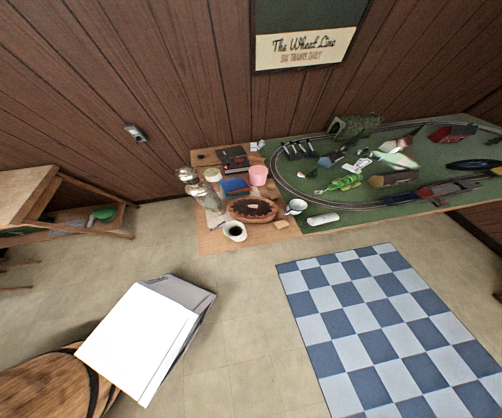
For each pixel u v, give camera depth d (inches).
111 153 36.15
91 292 45.00
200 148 39.90
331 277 44.61
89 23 17.62
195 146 38.90
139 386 23.98
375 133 40.12
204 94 27.32
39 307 43.25
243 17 19.35
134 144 34.89
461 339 35.74
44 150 32.17
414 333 36.68
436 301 40.22
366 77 29.77
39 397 21.88
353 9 20.34
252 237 24.13
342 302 40.92
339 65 26.41
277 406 31.12
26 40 17.96
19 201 28.82
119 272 48.07
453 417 29.35
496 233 45.84
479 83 36.22
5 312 42.86
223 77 25.31
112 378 24.61
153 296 31.29
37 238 48.34
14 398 20.78
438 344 35.39
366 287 42.76
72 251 52.88
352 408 30.46
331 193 28.74
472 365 33.24
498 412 29.48
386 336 36.57
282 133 40.12
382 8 20.88
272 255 49.30
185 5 17.64
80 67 21.01
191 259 49.59
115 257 51.00
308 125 39.09
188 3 17.54
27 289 46.20
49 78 21.51
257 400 31.69
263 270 46.71
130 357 26.00
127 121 29.46
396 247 49.23
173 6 17.55
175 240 53.78
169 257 50.27
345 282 43.70
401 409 30.15
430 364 33.58
